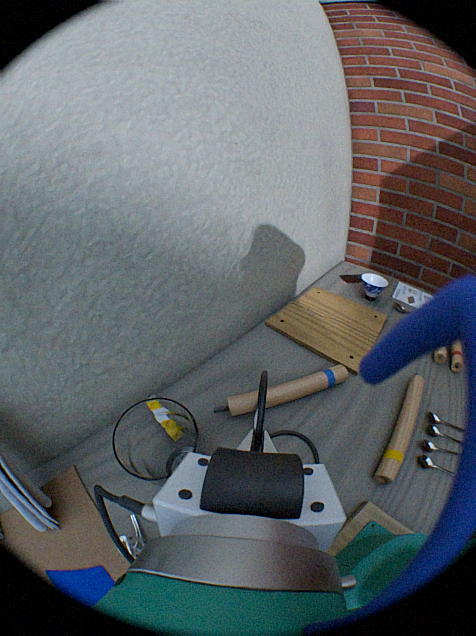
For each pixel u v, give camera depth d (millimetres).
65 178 143
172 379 382
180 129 209
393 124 411
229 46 153
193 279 336
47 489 141
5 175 81
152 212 242
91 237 197
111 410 295
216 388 365
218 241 343
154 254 270
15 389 154
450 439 178
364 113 464
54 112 85
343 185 640
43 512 77
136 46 82
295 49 218
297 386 318
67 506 132
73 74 63
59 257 175
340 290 631
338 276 717
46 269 167
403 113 348
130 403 323
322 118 407
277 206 417
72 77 66
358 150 587
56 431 214
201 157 253
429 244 557
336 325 470
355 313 503
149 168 211
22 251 136
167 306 318
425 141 358
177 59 133
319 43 232
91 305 226
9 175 86
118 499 62
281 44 192
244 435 284
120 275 244
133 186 208
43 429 194
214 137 249
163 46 103
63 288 190
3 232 108
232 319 449
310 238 576
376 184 615
